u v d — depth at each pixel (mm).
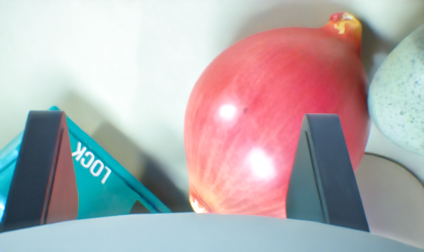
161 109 303
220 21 265
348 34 238
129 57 290
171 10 269
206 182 225
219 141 216
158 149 320
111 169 312
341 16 242
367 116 226
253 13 259
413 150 215
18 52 308
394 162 282
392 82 209
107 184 302
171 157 320
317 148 74
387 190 267
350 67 224
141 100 304
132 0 272
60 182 74
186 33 274
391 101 209
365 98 225
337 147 74
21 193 67
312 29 237
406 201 268
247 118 210
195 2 264
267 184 214
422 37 207
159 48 283
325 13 250
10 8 294
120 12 277
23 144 72
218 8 262
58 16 288
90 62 299
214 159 219
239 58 222
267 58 217
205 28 269
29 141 72
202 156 223
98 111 316
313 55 219
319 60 218
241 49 226
